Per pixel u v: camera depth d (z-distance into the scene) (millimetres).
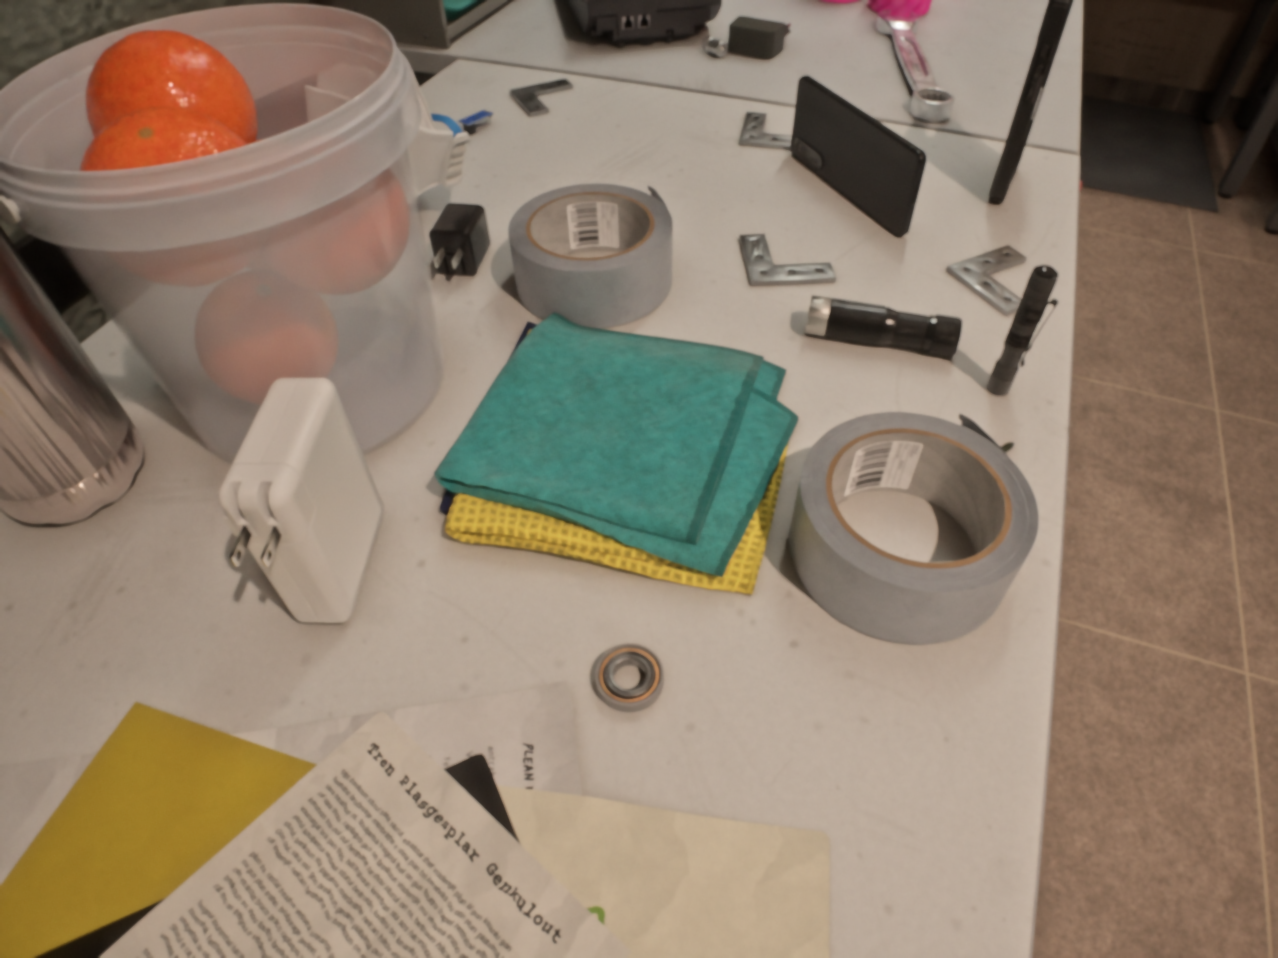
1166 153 2170
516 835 311
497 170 669
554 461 418
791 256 577
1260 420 1477
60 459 388
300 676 361
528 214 536
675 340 501
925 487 419
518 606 385
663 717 346
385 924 289
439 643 372
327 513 348
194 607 386
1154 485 1373
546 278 502
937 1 937
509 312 538
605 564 394
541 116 736
